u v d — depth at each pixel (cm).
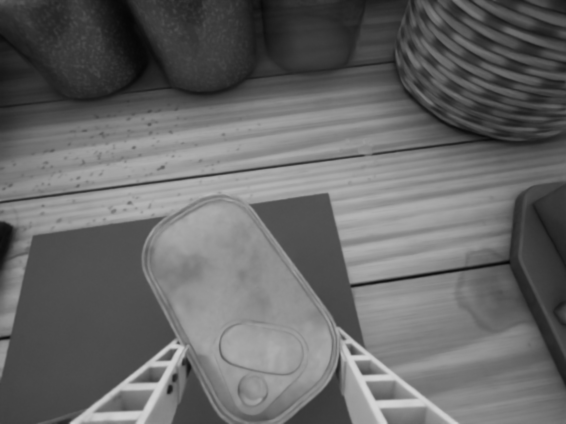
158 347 19.6
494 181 24.5
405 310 20.4
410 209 23.6
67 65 25.1
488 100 22.8
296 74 30.0
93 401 18.4
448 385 18.5
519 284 20.9
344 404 18.1
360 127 27.1
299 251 22.2
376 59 30.7
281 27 33.0
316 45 31.7
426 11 22.8
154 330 20.0
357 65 30.5
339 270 21.5
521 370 18.8
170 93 29.1
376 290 21.0
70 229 23.3
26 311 20.6
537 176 24.7
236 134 26.9
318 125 27.2
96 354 19.5
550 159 25.3
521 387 18.4
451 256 21.9
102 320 20.3
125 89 29.4
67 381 18.8
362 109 27.9
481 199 23.9
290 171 25.2
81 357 19.4
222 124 27.4
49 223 23.5
